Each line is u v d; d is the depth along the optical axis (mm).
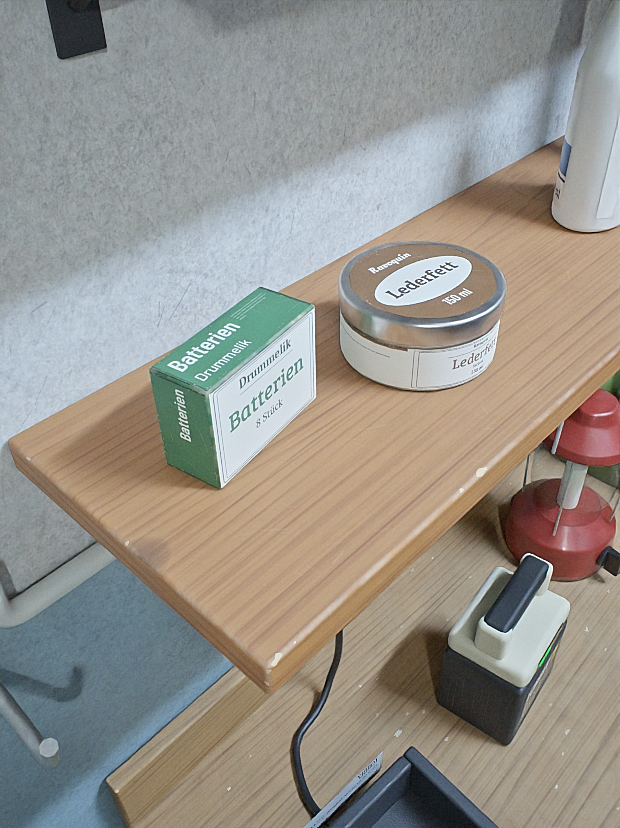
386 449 392
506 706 663
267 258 496
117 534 353
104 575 516
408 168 564
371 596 343
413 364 414
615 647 779
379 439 398
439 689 718
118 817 672
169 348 467
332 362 450
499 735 695
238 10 397
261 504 365
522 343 461
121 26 354
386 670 765
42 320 393
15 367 393
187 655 638
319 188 503
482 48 566
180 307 459
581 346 457
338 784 681
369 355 424
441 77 546
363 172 529
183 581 332
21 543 449
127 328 436
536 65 631
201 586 329
